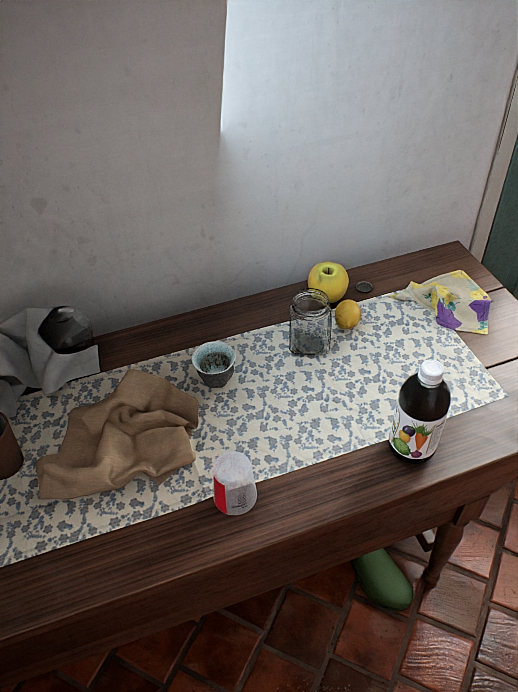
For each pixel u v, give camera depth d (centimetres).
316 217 121.8
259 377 103.8
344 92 104.6
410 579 158.9
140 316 123.6
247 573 102.4
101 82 89.4
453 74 109.6
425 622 151.4
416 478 89.4
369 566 154.0
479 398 99.1
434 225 135.2
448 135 119.0
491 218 140.8
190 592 99.1
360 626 151.1
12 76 84.5
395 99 109.1
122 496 88.8
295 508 86.7
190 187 107.1
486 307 110.8
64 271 109.9
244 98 99.1
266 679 143.3
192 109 97.3
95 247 108.7
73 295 114.2
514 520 169.3
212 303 128.1
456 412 97.3
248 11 89.7
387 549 165.4
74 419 95.8
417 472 90.1
